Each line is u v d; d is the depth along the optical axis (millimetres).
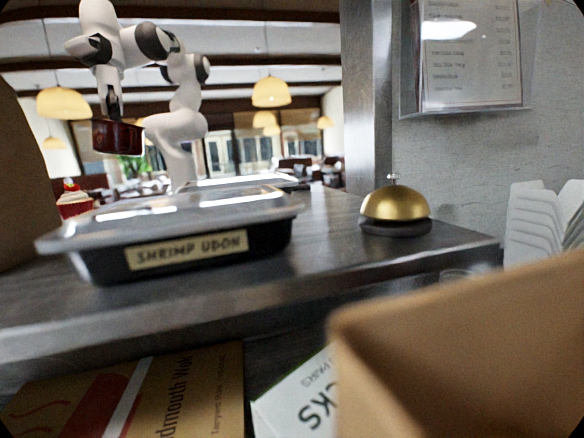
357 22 466
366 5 432
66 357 392
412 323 117
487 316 132
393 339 117
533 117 544
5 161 305
